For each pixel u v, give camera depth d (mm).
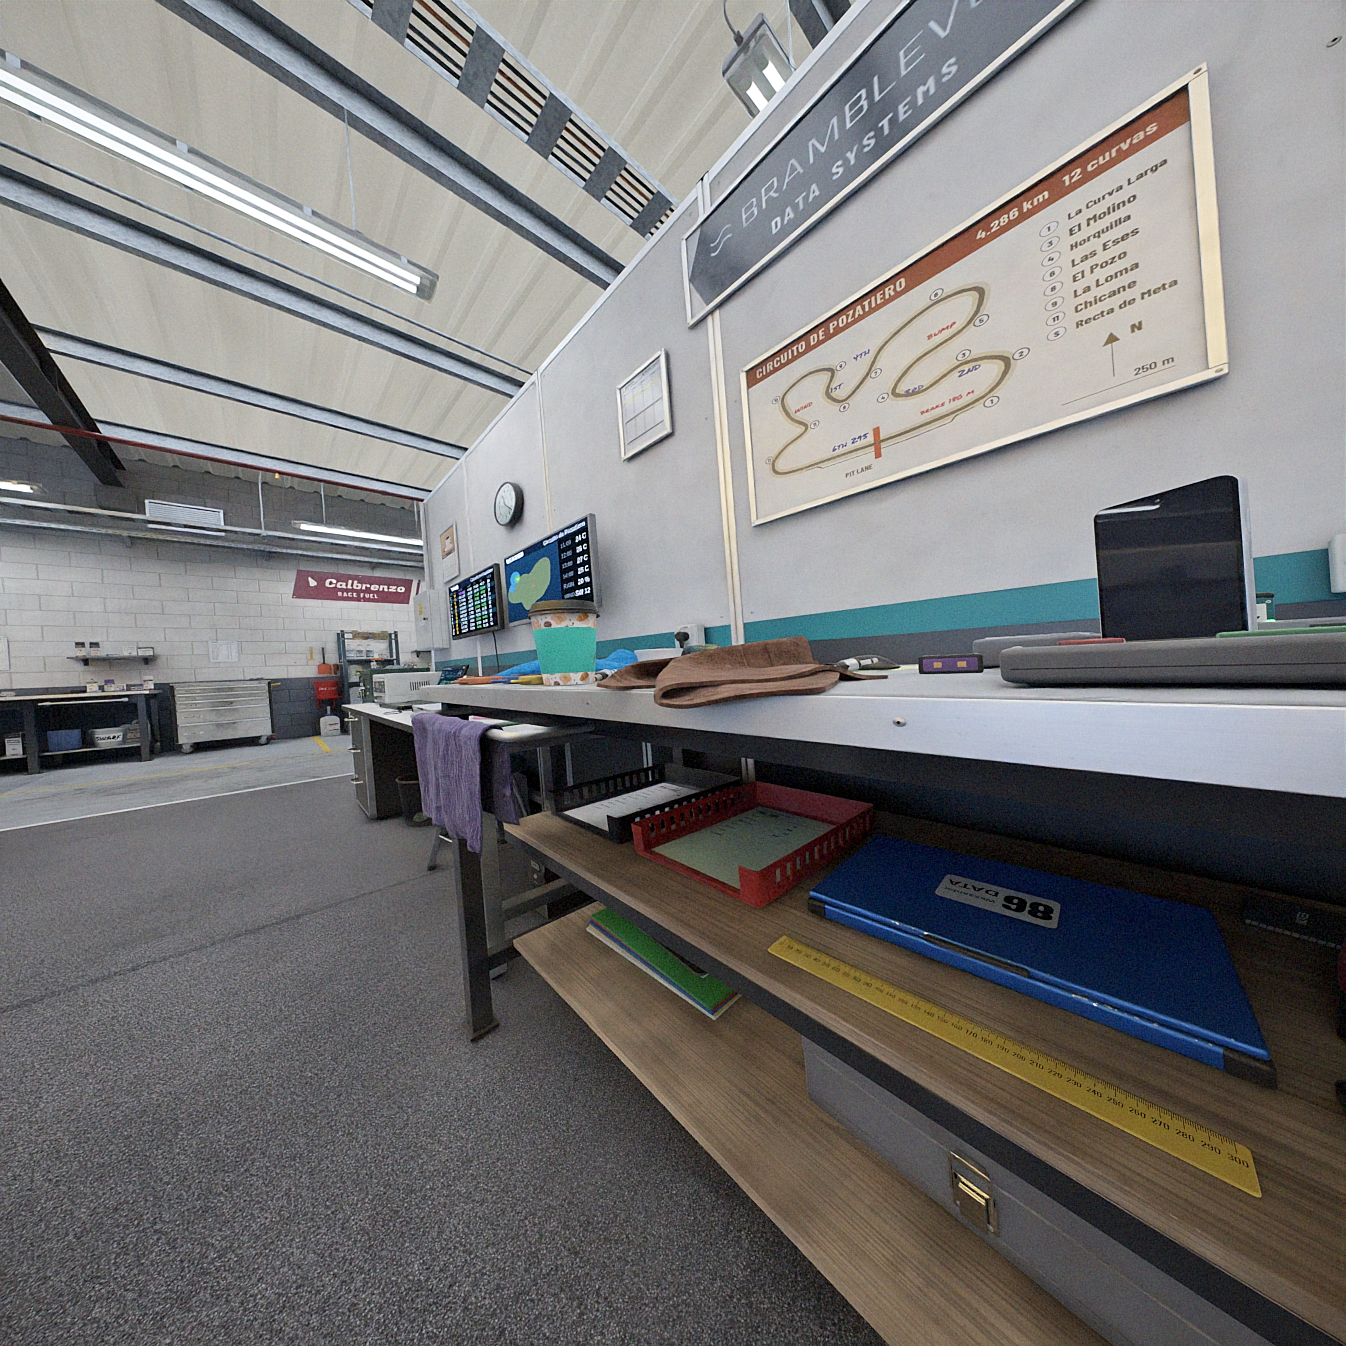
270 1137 677
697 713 307
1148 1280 327
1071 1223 360
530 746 1082
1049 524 690
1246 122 535
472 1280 507
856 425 887
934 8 751
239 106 1886
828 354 921
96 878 1640
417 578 6542
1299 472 523
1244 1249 222
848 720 227
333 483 4586
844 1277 390
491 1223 559
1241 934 460
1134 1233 248
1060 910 467
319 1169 630
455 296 2881
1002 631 742
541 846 779
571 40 1733
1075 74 639
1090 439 651
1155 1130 276
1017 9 674
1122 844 652
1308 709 126
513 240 2525
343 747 4562
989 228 713
